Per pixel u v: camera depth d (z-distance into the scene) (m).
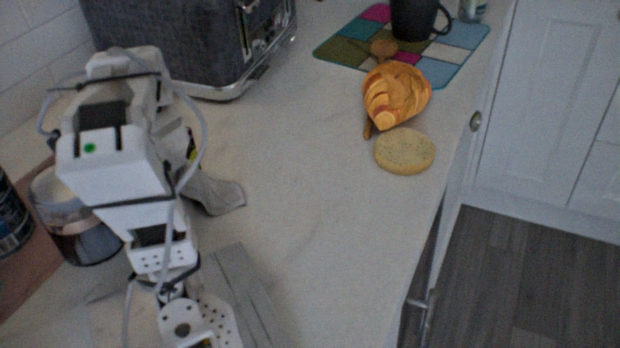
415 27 0.899
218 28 0.709
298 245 0.569
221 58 0.739
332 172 0.662
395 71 0.696
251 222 0.599
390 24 0.988
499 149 1.583
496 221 1.787
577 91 1.364
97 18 0.764
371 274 0.535
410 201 0.616
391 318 0.494
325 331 0.485
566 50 1.313
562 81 1.369
